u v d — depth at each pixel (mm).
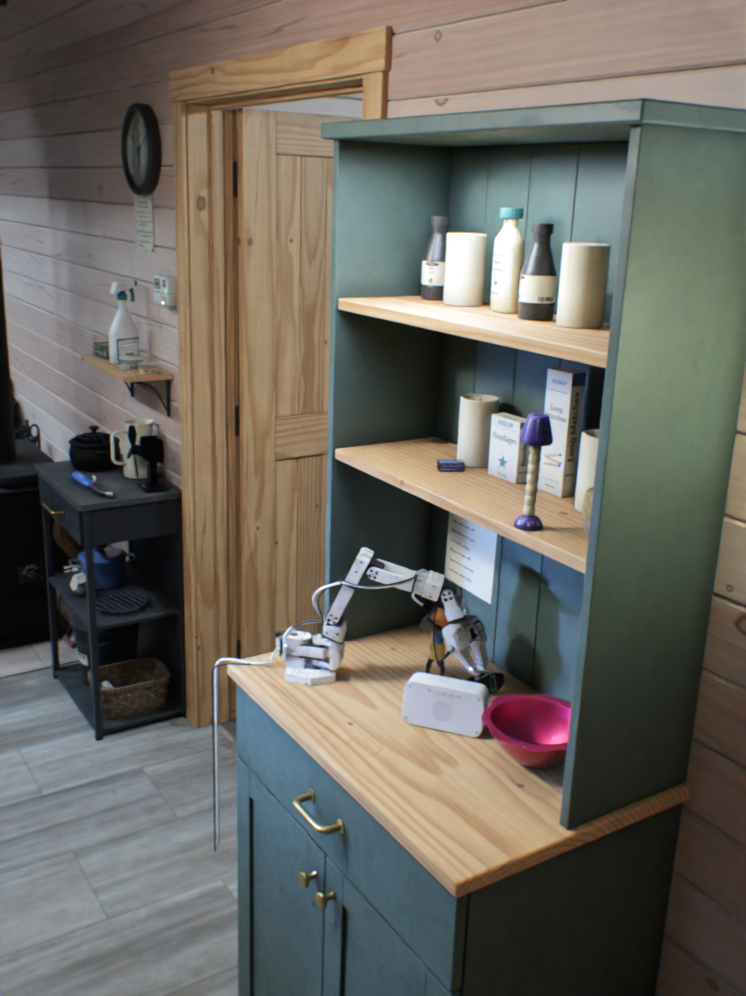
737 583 1405
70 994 2241
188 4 2693
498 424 1663
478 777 1525
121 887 2587
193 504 3134
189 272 2926
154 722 3387
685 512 1357
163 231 3060
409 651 1938
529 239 1656
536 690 1795
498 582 1849
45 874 2626
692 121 1148
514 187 1670
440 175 1803
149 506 3141
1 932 2418
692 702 1486
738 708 1432
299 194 3013
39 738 3266
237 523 3239
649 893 1561
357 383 1826
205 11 2610
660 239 1193
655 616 1382
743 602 1400
